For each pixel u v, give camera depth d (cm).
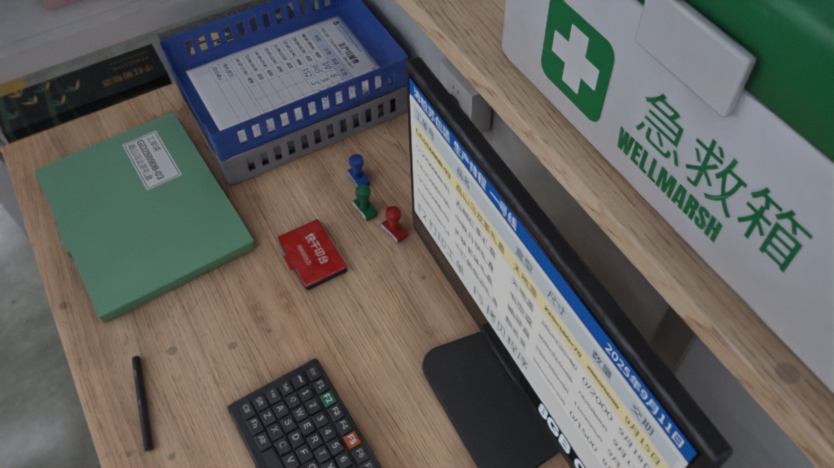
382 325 105.7
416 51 122.5
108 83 155.7
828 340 32.3
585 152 42.9
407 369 101.6
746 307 36.6
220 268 112.1
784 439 77.6
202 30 126.6
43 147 127.7
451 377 99.6
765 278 34.2
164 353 103.8
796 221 30.9
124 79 156.3
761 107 30.1
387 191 120.3
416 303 107.7
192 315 107.4
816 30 26.4
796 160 29.6
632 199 40.8
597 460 74.3
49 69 252.0
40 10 132.6
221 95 124.7
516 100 45.5
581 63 40.0
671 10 31.3
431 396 99.2
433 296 108.4
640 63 35.7
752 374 34.8
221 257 111.0
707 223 36.3
